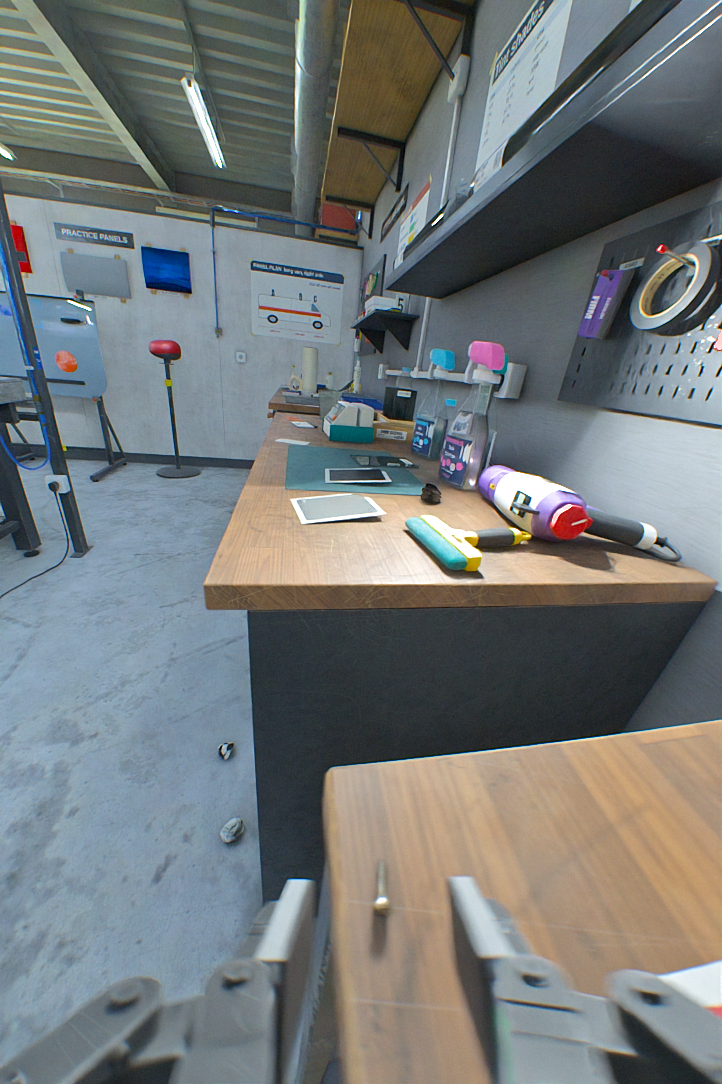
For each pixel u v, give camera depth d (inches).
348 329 134.39
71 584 67.03
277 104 147.28
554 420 31.02
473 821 5.41
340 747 18.80
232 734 43.57
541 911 4.46
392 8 46.53
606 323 23.60
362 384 120.75
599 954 4.11
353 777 5.86
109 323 121.69
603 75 14.99
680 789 6.12
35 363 60.68
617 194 21.40
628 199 21.75
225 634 59.49
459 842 5.13
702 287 17.65
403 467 33.21
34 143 193.72
